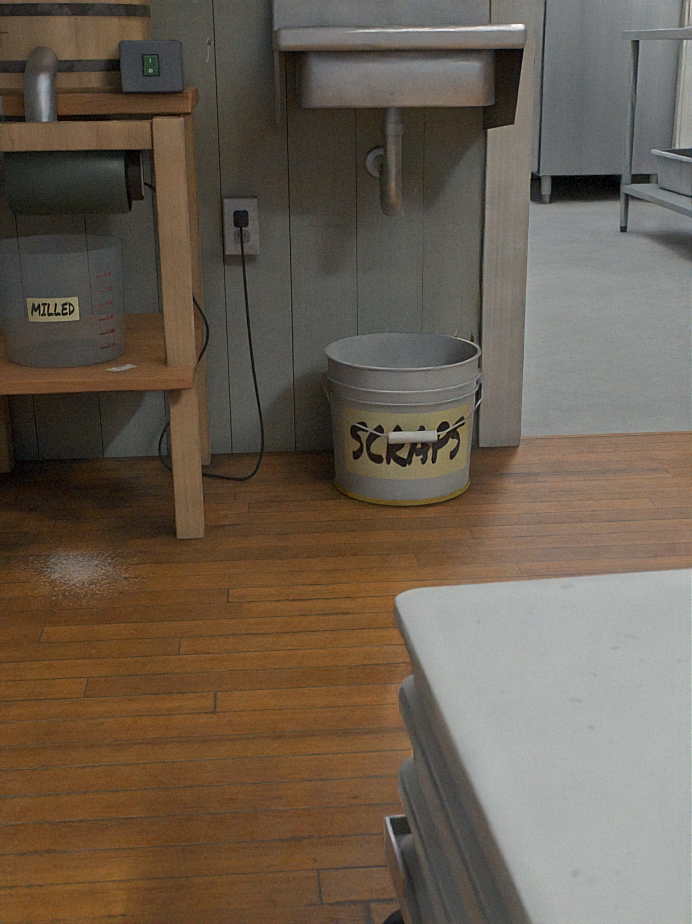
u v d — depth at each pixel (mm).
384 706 1649
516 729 858
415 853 1117
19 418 2626
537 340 3678
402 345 2550
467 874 843
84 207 2288
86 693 1691
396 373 2267
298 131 2477
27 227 2497
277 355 2624
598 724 864
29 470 2590
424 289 2602
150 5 2379
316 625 1882
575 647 974
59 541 2215
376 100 2136
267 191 2510
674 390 3133
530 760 821
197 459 2167
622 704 889
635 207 6632
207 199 2507
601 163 6714
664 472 2536
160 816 1418
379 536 2221
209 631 1867
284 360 2629
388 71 2122
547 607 1044
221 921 1247
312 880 1307
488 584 1085
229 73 2430
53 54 2047
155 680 1724
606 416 2921
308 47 2059
